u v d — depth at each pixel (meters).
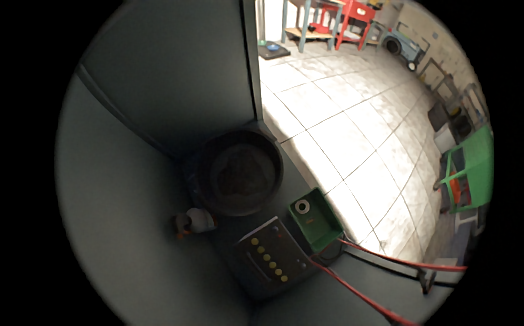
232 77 0.427
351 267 0.360
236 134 0.616
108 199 0.128
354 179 0.757
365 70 1.258
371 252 0.254
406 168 0.787
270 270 0.337
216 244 0.509
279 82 1.041
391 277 0.179
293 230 0.543
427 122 1.040
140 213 0.220
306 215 0.563
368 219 0.667
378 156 0.817
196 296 0.201
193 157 0.653
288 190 0.605
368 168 0.784
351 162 0.797
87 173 0.079
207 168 0.601
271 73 1.091
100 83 0.094
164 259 0.208
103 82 0.102
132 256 0.121
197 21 0.181
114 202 0.144
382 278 0.203
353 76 1.158
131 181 0.233
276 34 1.293
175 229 0.287
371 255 0.327
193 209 0.412
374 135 0.880
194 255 0.338
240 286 0.430
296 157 0.802
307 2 0.641
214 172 0.624
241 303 0.328
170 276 0.184
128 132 0.271
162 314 0.072
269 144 0.593
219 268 0.413
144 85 0.232
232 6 0.185
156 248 0.208
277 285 0.316
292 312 0.269
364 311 0.134
